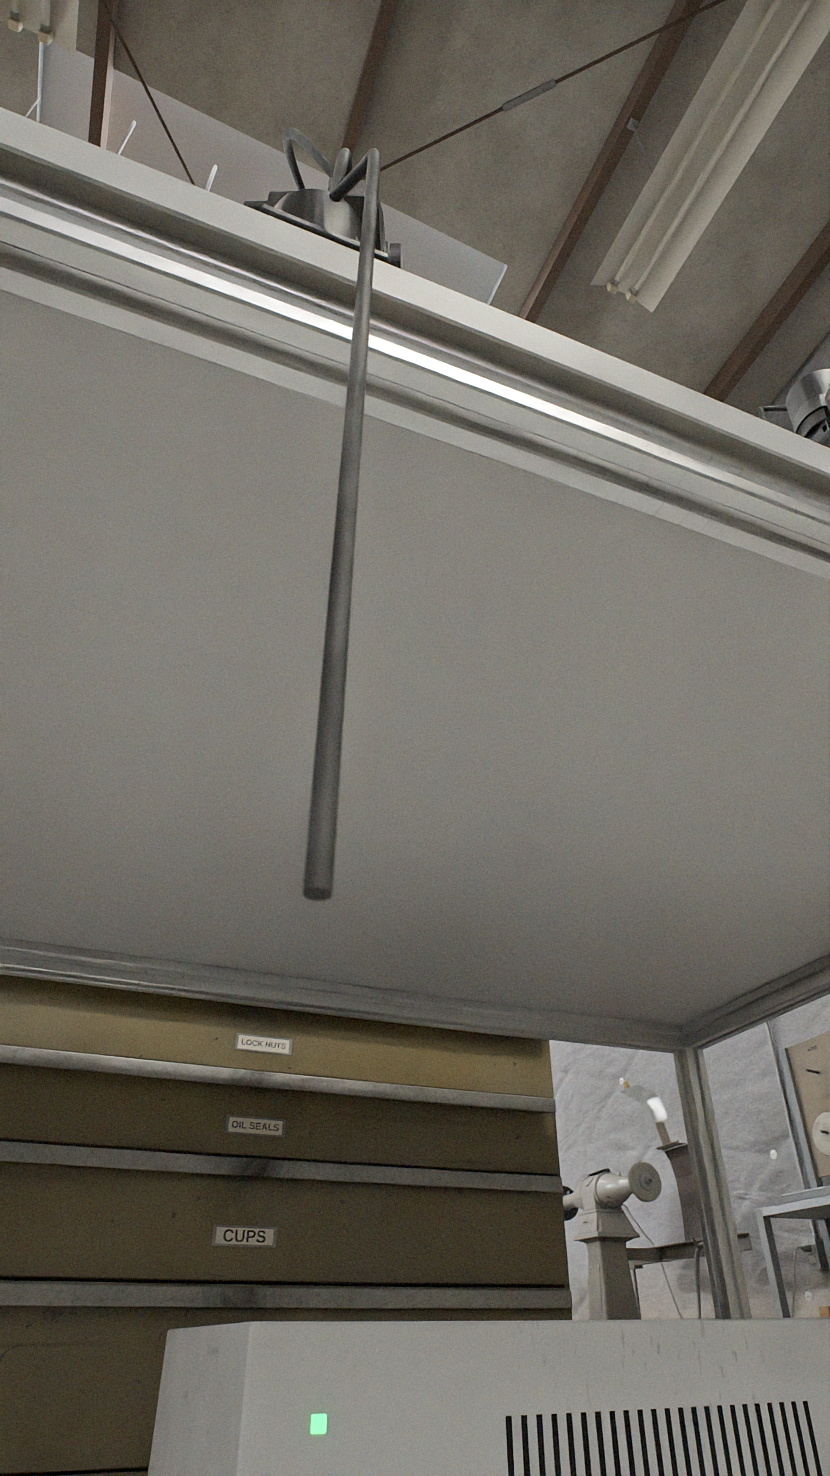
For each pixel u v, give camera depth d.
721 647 0.631
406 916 1.016
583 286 4.477
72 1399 1.009
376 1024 1.417
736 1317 1.151
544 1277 1.297
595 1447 0.494
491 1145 1.379
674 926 1.050
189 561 0.557
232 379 0.452
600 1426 0.501
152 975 1.104
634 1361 0.529
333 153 4.124
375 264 0.429
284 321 0.390
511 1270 1.285
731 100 2.945
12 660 0.634
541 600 0.589
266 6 3.704
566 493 0.515
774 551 0.507
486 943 1.087
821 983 1.132
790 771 0.768
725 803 0.813
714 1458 0.515
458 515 0.528
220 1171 1.175
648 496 0.474
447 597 0.586
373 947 1.094
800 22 2.732
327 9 3.688
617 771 0.765
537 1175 1.347
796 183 3.991
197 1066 1.239
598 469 0.466
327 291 0.414
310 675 0.653
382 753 0.739
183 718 0.695
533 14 3.619
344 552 0.237
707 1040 1.329
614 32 3.634
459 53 3.757
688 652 0.635
